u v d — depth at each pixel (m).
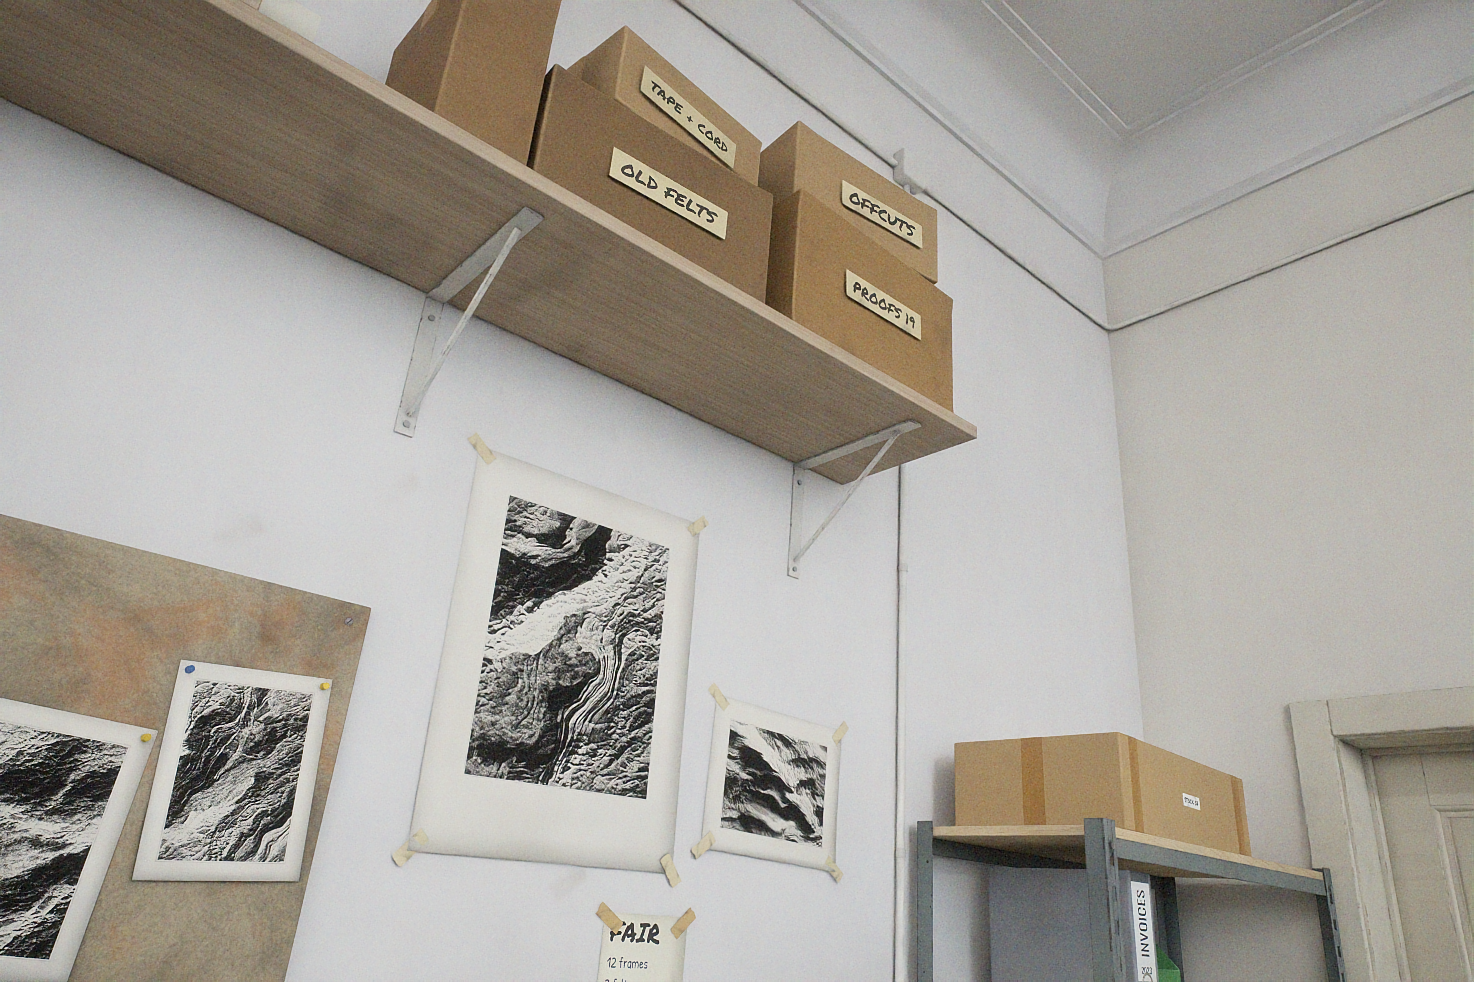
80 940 0.986
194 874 1.064
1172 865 1.678
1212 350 2.724
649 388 1.670
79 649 1.050
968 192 2.648
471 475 1.432
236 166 1.227
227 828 1.096
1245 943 2.196
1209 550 2.548
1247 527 2.492
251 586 1.181
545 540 1.485
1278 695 2.310
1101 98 2.816
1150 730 2.513
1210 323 2.755
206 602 1.144
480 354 1.495
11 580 1.027
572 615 1.482
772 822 1.634
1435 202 2.385
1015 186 2.834
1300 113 2.690
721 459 1.776
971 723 2.062
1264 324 2.633
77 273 1.156
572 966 1.341
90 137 1.198
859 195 1.746
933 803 1.918
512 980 1.282
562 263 1.361
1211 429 2.651
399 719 1.272
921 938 1.747
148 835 1.045
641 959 1.411
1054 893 1.771
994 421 2.434
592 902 1.385
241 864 1.094
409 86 1.333
